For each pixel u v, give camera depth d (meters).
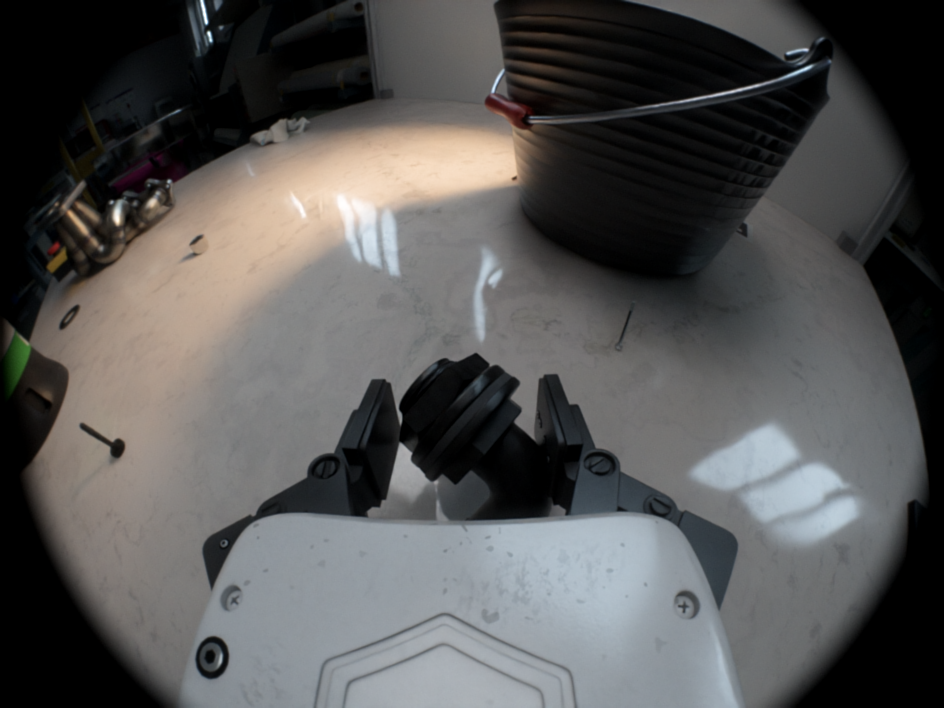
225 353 0.231
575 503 0.074
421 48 0.770
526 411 0.204
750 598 0.118
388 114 0.756
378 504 0.104
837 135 0.307
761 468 0.170
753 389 0.210
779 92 0.108
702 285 0.289
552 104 0.199
